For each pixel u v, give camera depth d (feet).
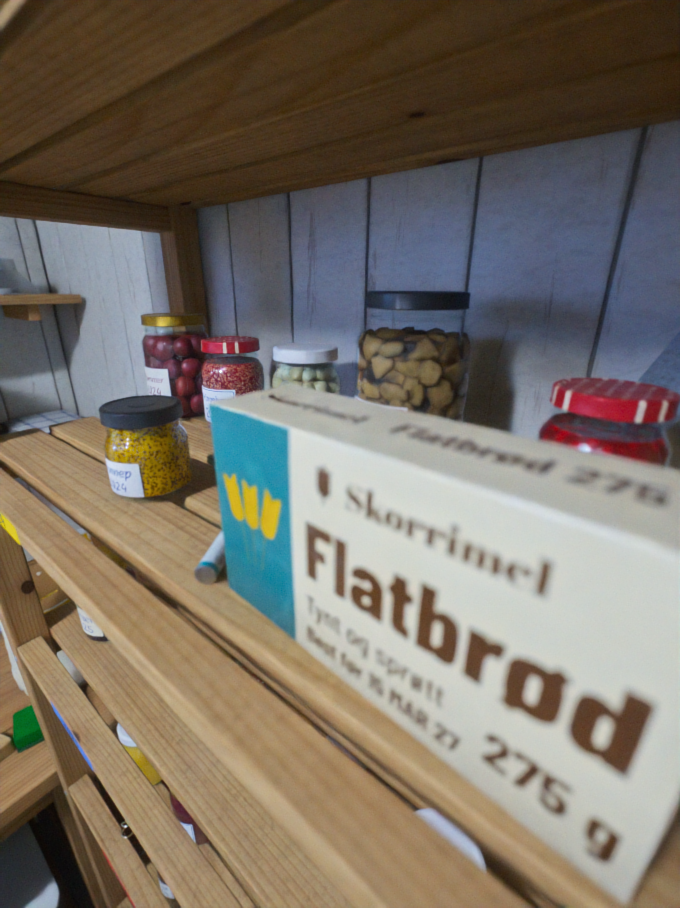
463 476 0.431
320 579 0.623
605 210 1.074
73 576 0.888
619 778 0.383
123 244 2.550
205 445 1.627
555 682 0.403
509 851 0.472
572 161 1.088
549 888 0.450
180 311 2.116
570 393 0.839
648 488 0.407
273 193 1.664
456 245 1.329
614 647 0.355
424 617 0.497
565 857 0.449
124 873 1.891
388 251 1.480
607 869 0.417
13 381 3.394
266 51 0.664
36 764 2.382
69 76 0.746
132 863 1.924
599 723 0.383
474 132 1.004
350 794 0.508
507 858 0.477
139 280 2.552
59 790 2.501
